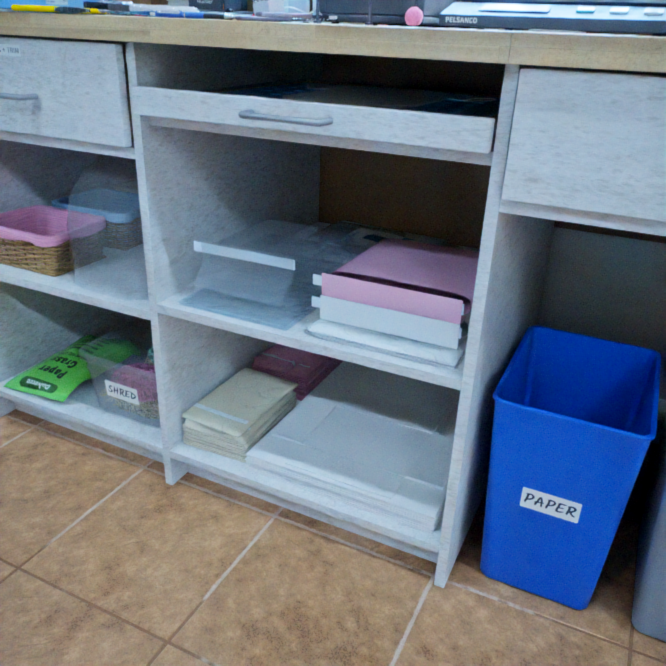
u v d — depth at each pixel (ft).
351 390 4.997
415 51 2.655
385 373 5.259
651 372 3.869
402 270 3.759
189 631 3.482
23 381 5.077
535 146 2.626
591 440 3.202
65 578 3.779
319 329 3.609
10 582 3.739
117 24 3.232
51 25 3.413
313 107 2.982
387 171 5.288
